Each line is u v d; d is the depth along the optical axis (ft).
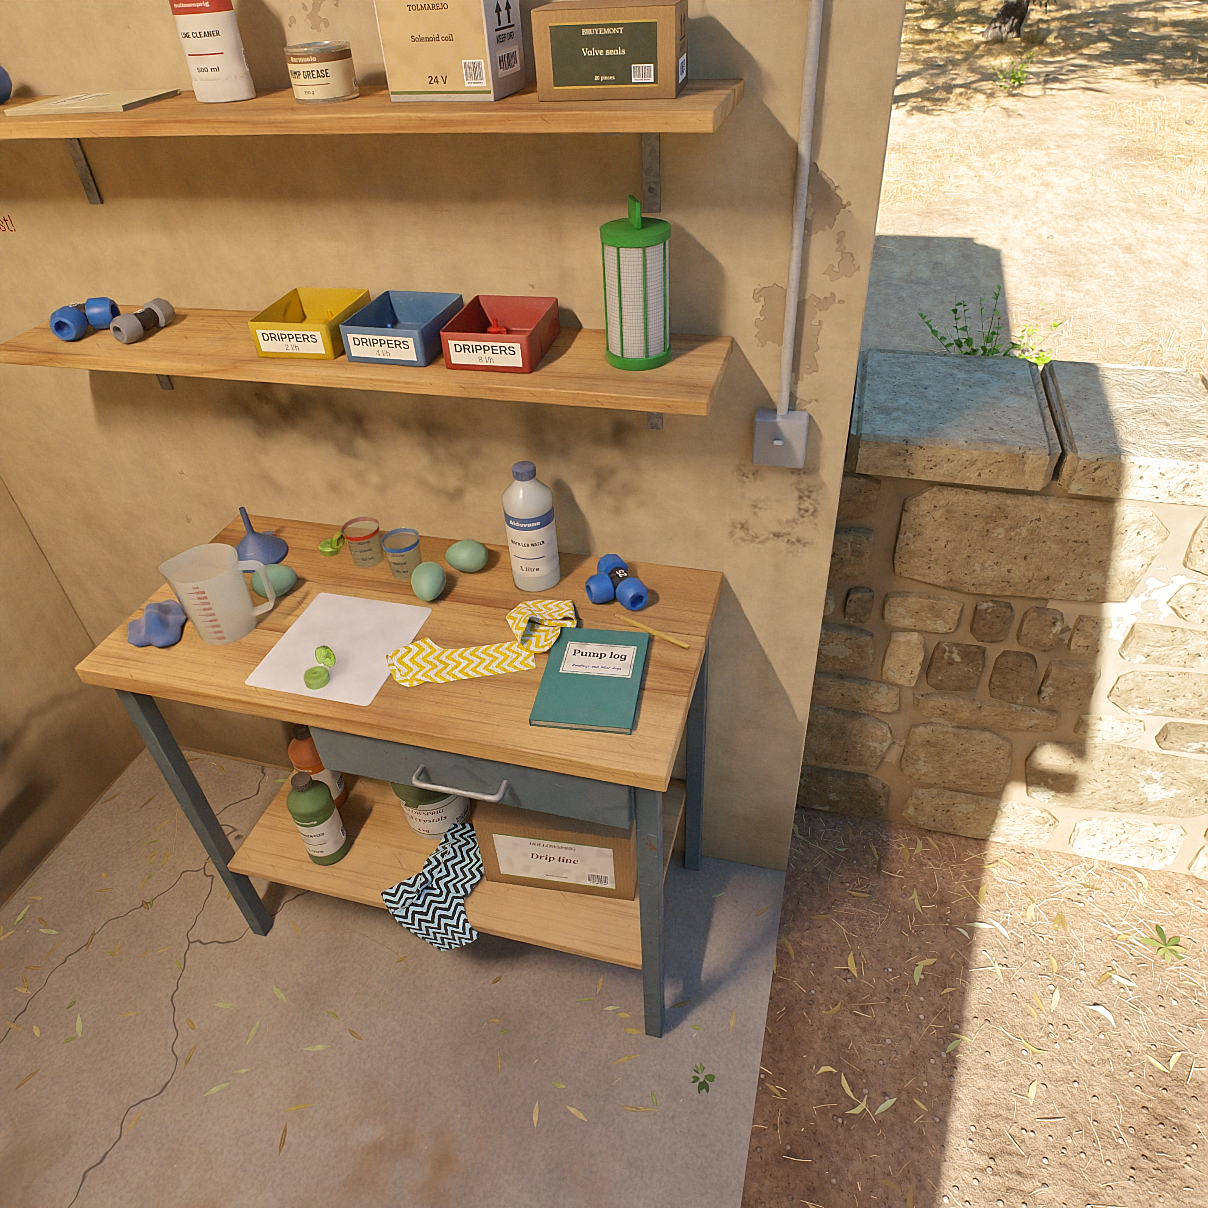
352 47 3.795
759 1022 5.762
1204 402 5.052
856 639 5.840
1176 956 5.951
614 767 3.923
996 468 4.799
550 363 3.998
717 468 4.623
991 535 5.101
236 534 5.600
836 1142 5.187
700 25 3.398
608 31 3.056
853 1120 5.276
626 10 3.007
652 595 4.883
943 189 21.623
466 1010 5.928
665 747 3.996
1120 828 6.271
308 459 5.360
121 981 6.207
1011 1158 5.065
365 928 6.454
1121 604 5.224
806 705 5.514
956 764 6.297
